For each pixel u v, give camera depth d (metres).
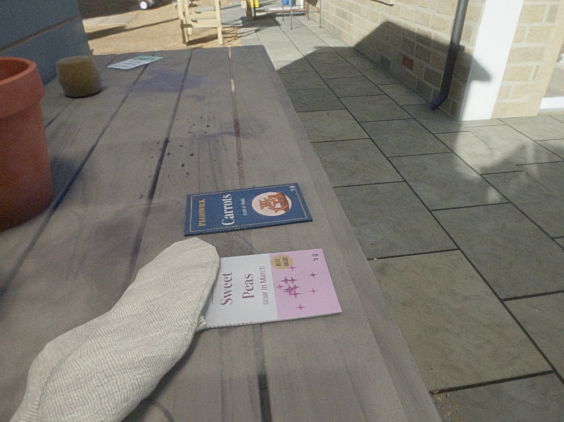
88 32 6.906
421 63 3.346
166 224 0.380
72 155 0.517
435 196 2.031
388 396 0.228
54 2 0.914
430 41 3.154
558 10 2.527
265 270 0.318
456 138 2.642
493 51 2.630
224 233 0.366
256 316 0.278
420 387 0.232
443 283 1.504
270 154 0.504
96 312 0.288
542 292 1.450
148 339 0.238
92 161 0.500
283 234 0.362
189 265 0.309
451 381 1.160
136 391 0.208
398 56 3.793
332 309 0.282
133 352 0.224
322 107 3.204
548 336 1.284
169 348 0.235
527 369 1.183
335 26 5.889
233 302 0.290
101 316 0.273
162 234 0.366
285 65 4.415
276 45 5.373
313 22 7.062
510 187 2.092
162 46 5.552
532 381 1.151
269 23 7.078
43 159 0.390
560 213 1.876
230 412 0.223
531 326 1.321
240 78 0.809
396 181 2.173
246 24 7.033
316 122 2.932
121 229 0.374
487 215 1.877
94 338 0.231
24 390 0.235
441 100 2.916
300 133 0.559
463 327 1.326
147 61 0.953
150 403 0.228
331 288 0.301
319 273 0.315
